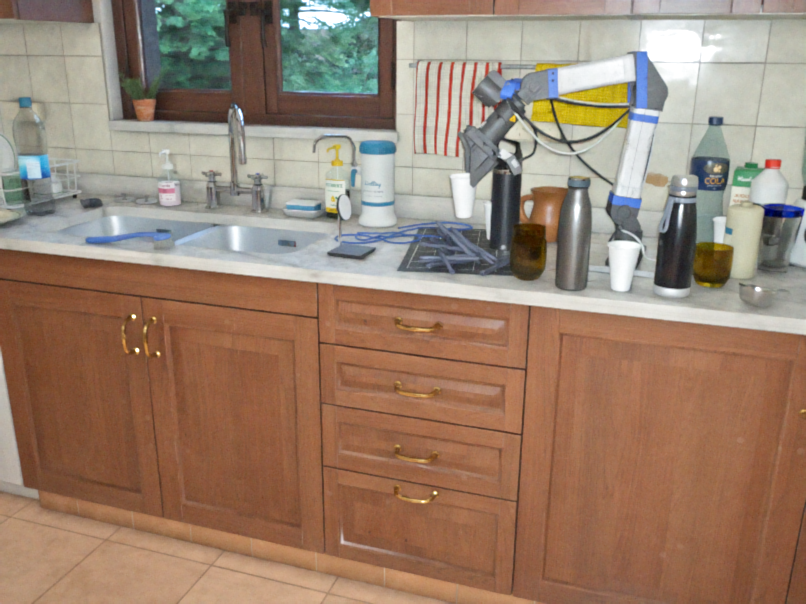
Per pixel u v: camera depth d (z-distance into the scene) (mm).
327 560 2096
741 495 1617
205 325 1933
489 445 1774
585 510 1745
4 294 2122
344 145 2281
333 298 1792
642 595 1770
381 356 1796
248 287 1858
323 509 1991
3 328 2161
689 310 1499
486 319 1692
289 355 1887
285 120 2381
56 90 2551
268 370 1913
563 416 1700
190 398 2020
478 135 1701
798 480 1568
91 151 2578
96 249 1923
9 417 2260
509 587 1872
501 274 1701
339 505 1967
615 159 2045
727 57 1890
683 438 1621
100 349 2070
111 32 2473
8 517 2357
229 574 2108
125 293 1985
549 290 1600
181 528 2238
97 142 2560
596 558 1772
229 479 2059
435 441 1826
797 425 1536
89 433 2176
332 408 1884
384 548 1969
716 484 1628
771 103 1889
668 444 1636
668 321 1558
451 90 2066
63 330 2093
